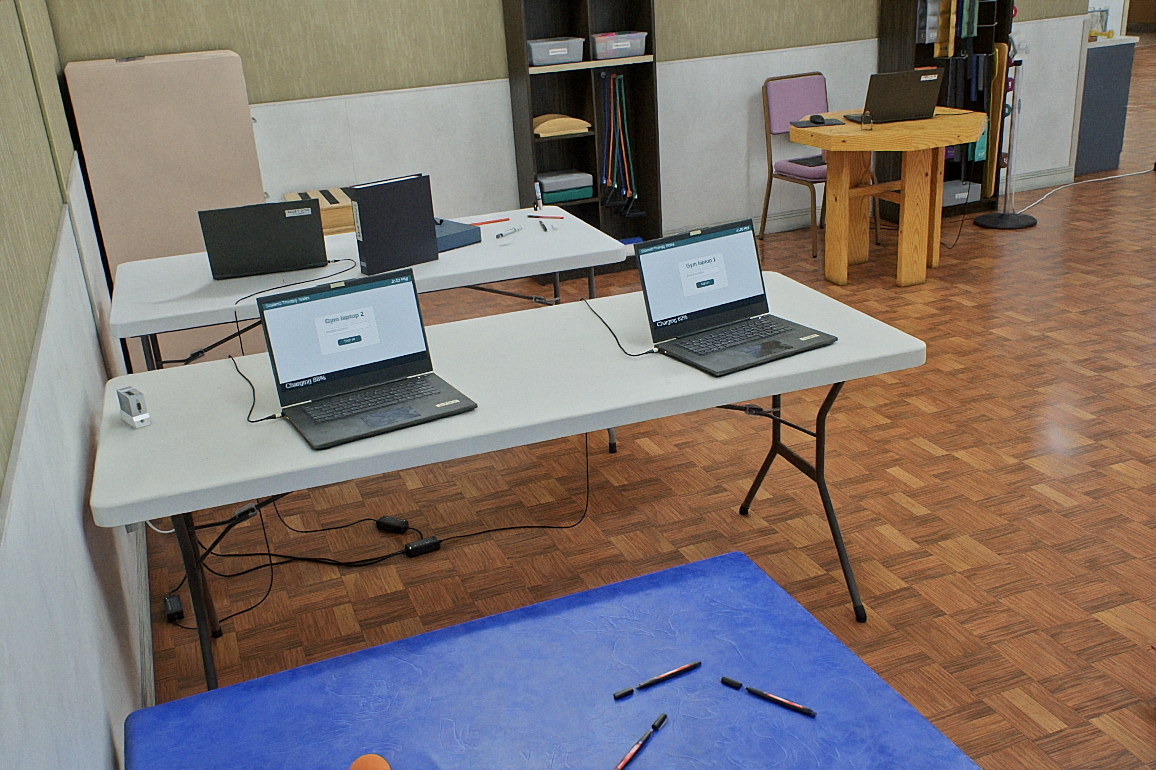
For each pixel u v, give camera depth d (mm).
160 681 2793
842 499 3450
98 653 1961
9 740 1152
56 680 1492
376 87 5551
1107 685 2546
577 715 1831
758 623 2045
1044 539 3155
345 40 5430
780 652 1958
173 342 4566
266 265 3525
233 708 1913
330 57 5430
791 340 2607
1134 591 2889
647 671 1929
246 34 5264
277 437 2303
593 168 5821
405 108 5626
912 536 3215
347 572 3229
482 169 5869
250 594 3151
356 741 1806
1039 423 3879
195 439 2322
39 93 3136
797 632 2012
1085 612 2815
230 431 2350
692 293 2690
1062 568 3010
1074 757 2337
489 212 5957
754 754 1717
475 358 2679
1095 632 2735
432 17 5543
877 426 3940
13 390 1668
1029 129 7070
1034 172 7188
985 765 2329
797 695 1843
